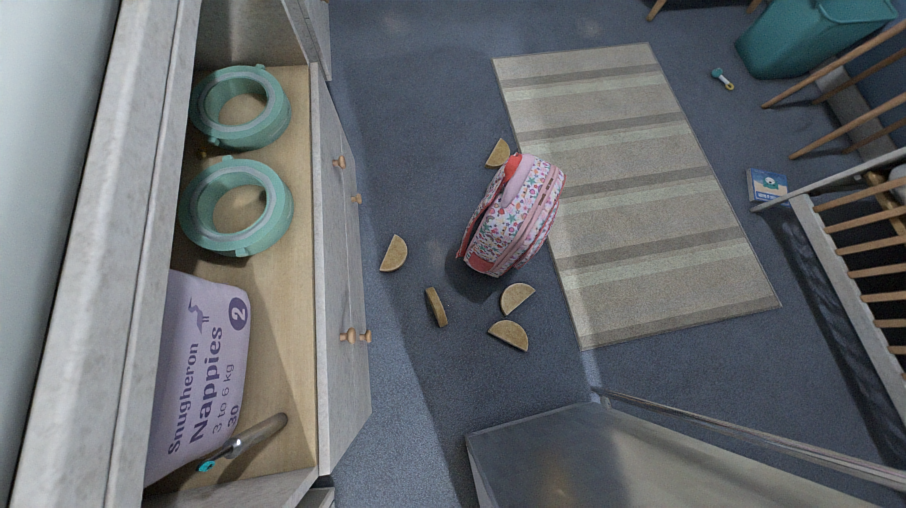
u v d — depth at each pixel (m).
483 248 0.866
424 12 1.465
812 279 1.167
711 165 1.297
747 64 1.468
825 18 1.179
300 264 0.571
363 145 1.228
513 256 0.823
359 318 0.866
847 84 1.312
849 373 1.068
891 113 1.269
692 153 1.303
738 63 1.486
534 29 1.474
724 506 0.376
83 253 0.165
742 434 0.441
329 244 0.641
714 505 0.382
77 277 0.161
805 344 1.090
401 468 0.907
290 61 0.698
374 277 1.072
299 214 0.601
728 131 1.357
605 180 1.238
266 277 0.561
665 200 1.227
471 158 1.239
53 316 0.156
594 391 0.820
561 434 0.700
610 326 1.063
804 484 0.381
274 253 0.575
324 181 0.660
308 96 0.685
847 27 1.198
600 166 1.257
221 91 0.645
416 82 1.338
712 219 1.213
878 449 1.000
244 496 0.408
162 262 0.209
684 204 1.226
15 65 0.169
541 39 1.457
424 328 1.030
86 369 0.154
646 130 1.325
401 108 1.292
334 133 0.823
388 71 1.347
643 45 1.477
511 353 1.023
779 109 1.413
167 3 0.243
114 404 0.166
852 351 1.092
